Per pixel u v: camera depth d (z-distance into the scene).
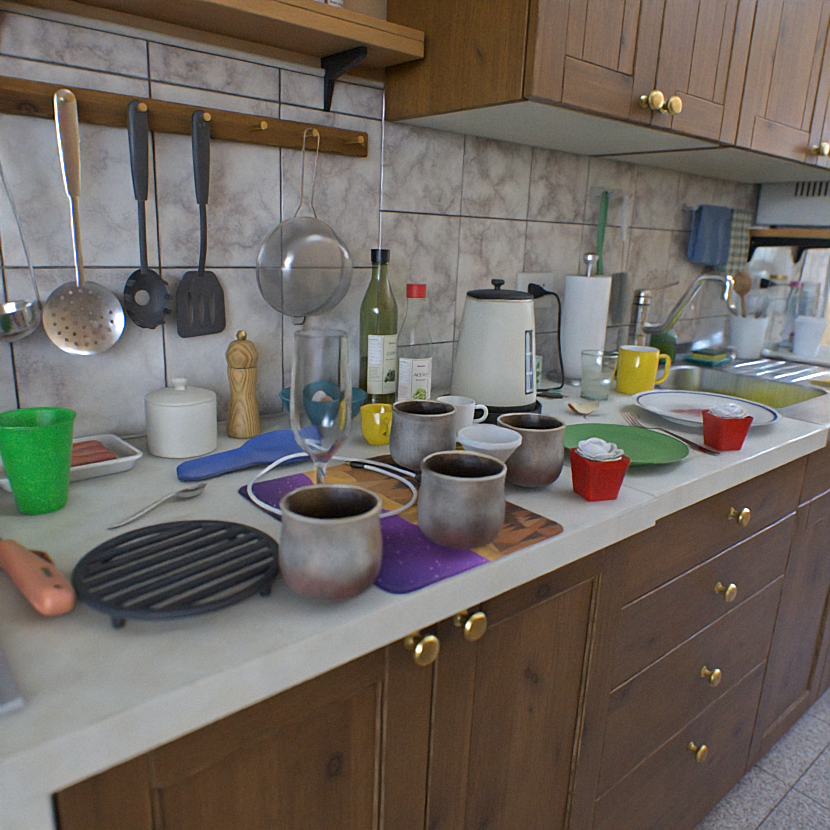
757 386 1.703
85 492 0.804
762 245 2.116
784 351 2.142
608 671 0.945
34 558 0.596
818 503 1.384
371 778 0.679
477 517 0.658
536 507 0.815
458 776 0.766
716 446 1.074
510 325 1.138
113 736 0.447
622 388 1.446
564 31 0.941
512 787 0.860
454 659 0.713
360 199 1.181
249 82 1.010
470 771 0.790
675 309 1.652
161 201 0.967
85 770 0.439
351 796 0.666
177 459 0.930
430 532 0.675
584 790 0.979
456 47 1.023
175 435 0.921
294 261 1.032
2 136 0.830
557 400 1.363
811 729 1.774
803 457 1.267
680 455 0.982
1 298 0.867
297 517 0.554
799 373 1.817
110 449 0.942
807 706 1.681
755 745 1.474
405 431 0.884
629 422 1.219
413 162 1.236
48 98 0.839
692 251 1.857
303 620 0.560
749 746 1.448
